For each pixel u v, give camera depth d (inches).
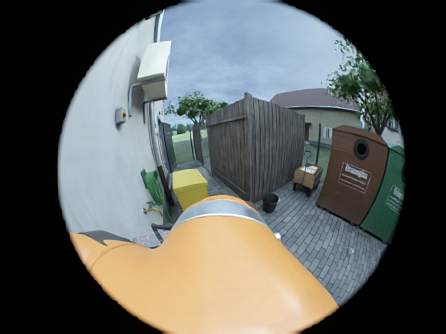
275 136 61.87
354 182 29.28
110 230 6.57
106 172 10.08
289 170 85.63
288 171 84.88
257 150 56.64
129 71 10.10
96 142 6.46
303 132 85.40
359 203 24.88
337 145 37.04
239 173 70.81
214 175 121.47
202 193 64.57
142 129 37.62
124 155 19.35
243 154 61.38
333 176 43.08
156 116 77.87
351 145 28.33
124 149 19.45
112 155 12.86
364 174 22.25
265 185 70.56
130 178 21.69
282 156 72.53
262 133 55.12
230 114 61.79
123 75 8.17
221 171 98.79
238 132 59.88
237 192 80.35
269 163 65.87
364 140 19.03
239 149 63.70
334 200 42.89
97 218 4.43
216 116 80.00
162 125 118.04
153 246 11.90
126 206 15.55
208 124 100.48
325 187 49.18
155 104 69.56
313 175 63.66
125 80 10.67
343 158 35.03
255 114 48.81
